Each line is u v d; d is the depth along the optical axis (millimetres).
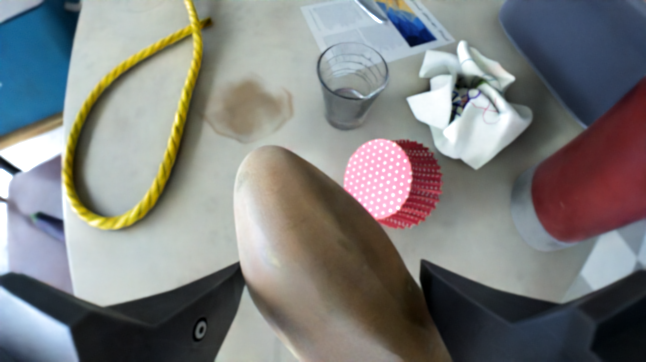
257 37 331
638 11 192
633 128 103
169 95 261
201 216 185
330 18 365
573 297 541
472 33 369
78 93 243
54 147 791
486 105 232
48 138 809
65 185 164
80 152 198
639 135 97
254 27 343
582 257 157
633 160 98
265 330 130
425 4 407
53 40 414
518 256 169
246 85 279
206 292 58
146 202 175
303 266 66
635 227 671
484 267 166
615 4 212
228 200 198
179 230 173
